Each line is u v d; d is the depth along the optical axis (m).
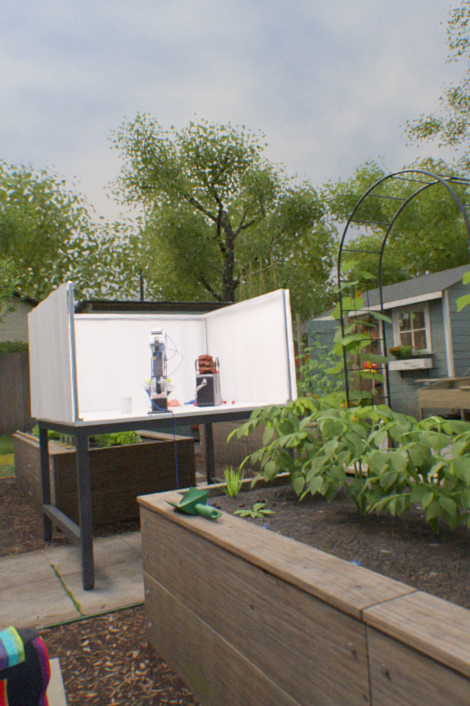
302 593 1.057
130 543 3.139
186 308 9.058
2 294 6.484
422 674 0.790
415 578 1.115
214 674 1.428
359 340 4.470
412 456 1.280
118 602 2.279
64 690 1.631
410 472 1.368
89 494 2.474
